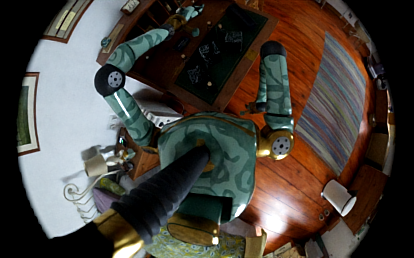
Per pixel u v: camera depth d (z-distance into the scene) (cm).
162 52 54.9
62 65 17.5
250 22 35.1
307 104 97.6
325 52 74.4
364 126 58.5
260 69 27.3
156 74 57.1
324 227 85.4
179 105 137.1
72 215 42.0
